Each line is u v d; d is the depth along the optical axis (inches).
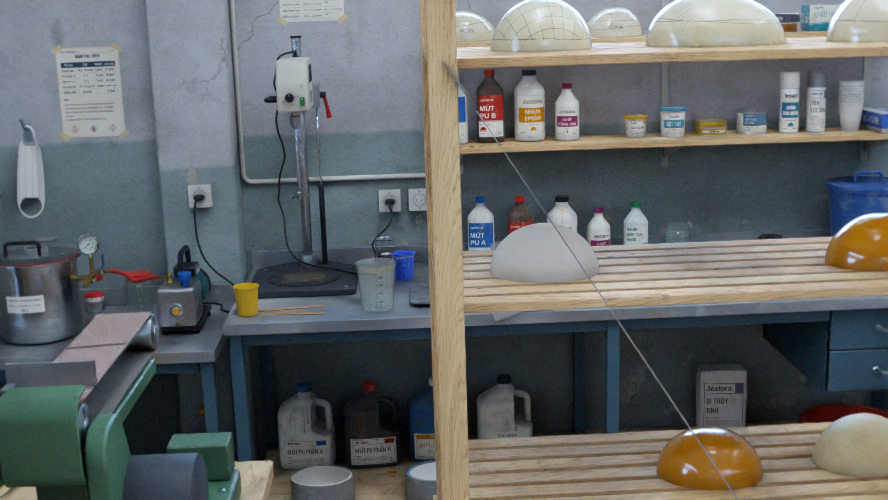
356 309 130.68
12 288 129.09
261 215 151.62
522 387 158.39
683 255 74.78
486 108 143.92
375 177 150.34
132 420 157.05
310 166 150.49
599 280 68.58
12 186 149.36
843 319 130.35
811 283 66.21
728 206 154.06
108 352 72.33
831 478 72.08
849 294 65.10
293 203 151.46
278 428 148.15
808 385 160.17
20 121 144.88
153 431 157.52
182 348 128.44
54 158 148.80
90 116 147.81
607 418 131.40
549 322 127.70
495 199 152.49
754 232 154.32
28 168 148.33
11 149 148.30
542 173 152.00
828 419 151.88
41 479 61.53
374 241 145.63
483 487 73.32
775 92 150.96
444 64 59.33
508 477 74.05
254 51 146.95
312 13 146.20
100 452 61.98
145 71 146.89
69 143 148.47
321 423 150.94
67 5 144.66
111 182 149.81
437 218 61.32
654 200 153.44
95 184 149.78
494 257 70.60
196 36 141.61
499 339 156.74
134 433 157.47
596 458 76.62
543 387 158.53
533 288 67.15
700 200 153.71
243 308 128.78
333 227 152.38
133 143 148.83
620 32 140.23
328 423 149.43
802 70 150.47
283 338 128.00
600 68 149.31
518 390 150.07
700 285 66.75
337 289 136.87
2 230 147.79
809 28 142.52
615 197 153.13
